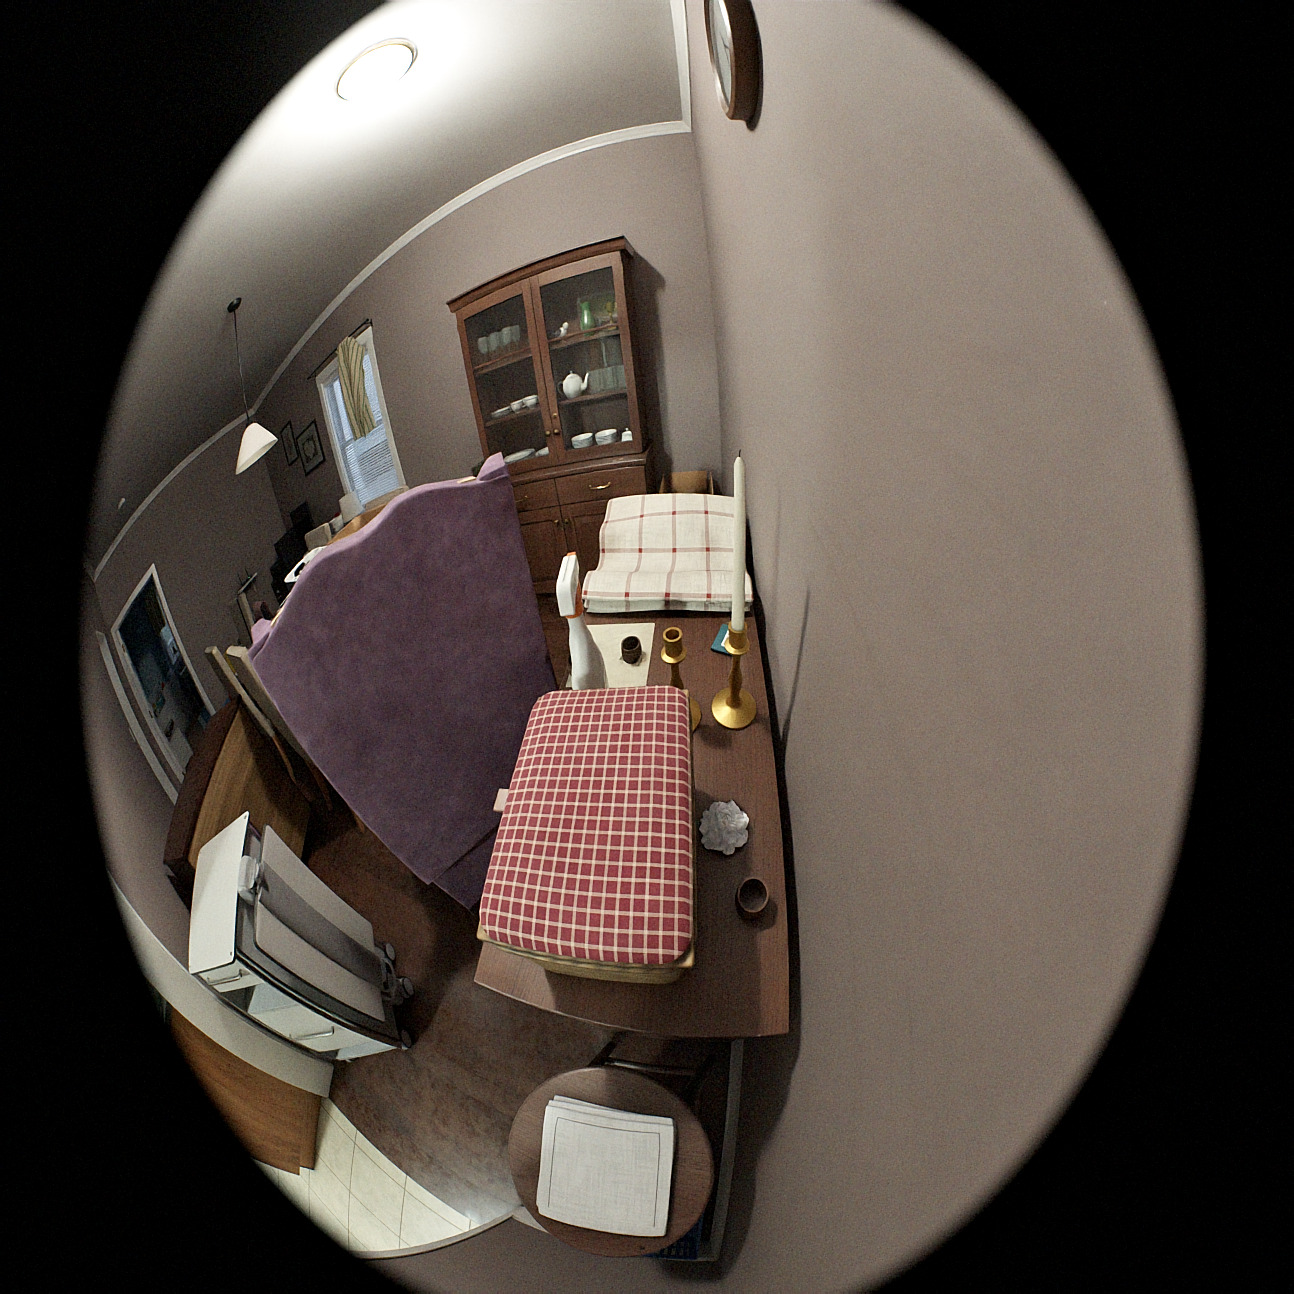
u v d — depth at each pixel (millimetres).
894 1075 117
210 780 656
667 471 2541
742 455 1178
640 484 2143
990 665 119
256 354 1328
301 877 631
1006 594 105
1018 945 62
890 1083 116
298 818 1284
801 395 423
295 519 2887
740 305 832
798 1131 225
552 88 714
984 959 83
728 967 381
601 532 1084
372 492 2895
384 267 1710
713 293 1708
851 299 218
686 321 1969
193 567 1633
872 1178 69
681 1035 329
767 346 586
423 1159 439
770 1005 334
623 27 370
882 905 209
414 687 642
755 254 536
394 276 1773
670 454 2472
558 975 396
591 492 2209
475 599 690
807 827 454
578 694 500
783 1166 216
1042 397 59
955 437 131
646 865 323
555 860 334
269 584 3007
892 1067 123
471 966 1062
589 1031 907
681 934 281
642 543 1064
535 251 1769
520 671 844
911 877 176
